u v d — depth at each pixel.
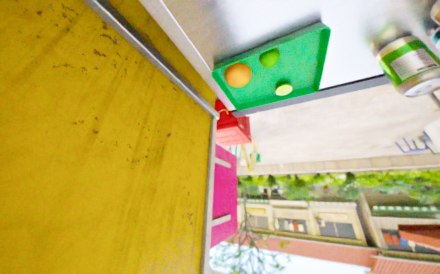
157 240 0.306
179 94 0.467
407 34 0.256
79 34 0.242
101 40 0.274
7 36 0.170
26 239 0.157
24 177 0.165
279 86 0.370
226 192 0.655
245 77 0.334
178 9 0.235
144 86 0.348
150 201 0.309
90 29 0.259
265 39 0.278
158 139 0.358
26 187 0.165
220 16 0.243
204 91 0.626
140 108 0.327
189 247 0.386
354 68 0.334
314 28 0.236
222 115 1.607
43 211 0.173
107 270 0.219
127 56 0.319
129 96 0.308
